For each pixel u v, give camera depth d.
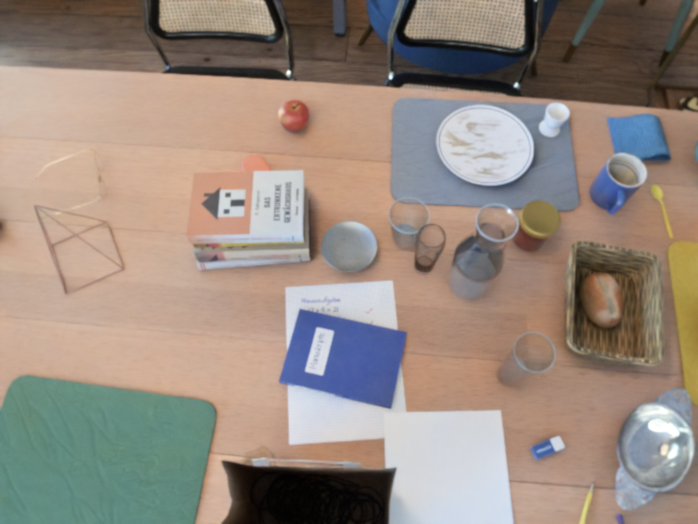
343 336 1.035
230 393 1.005
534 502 0.927
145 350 1.038
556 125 1.187
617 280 1.083
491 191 1.168
